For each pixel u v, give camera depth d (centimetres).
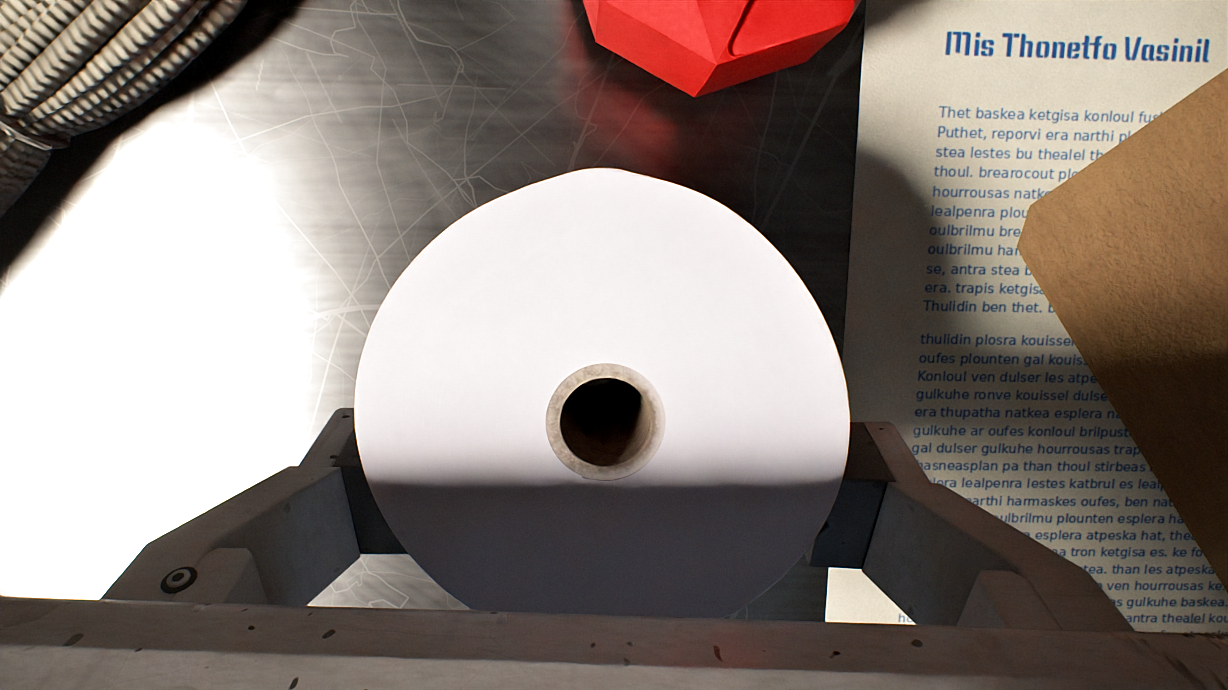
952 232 14.2
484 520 8.8
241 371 14.1
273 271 13.9
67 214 13.6
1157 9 13.7
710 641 6.0
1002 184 14.1
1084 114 14.0
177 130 13.5
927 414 14.7
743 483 8.8
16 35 11.0
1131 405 14.7
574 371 8.6
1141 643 6.1
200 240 13.7
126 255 13.7
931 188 14.1
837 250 14.2
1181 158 14.0
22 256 13.7
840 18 10.2
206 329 14.0
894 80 13.7
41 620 6.1
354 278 13.9
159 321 13.9
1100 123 14.0
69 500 14.4
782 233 14.1
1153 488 15.1
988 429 14.8
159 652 5.8
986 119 13.9
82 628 6.0
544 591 8.9
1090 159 14.1
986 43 13.7
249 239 13.8
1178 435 14.8
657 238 8.4
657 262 8.4
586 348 8.5
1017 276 14.4
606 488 8.8
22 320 13.8
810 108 13.8
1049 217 14.1
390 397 8.5
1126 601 15.4
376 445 8.6
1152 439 14.8
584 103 13.6
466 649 5.9
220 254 13.8
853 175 14.0
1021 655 5.9
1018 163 14.0
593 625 6.2
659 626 6.2
